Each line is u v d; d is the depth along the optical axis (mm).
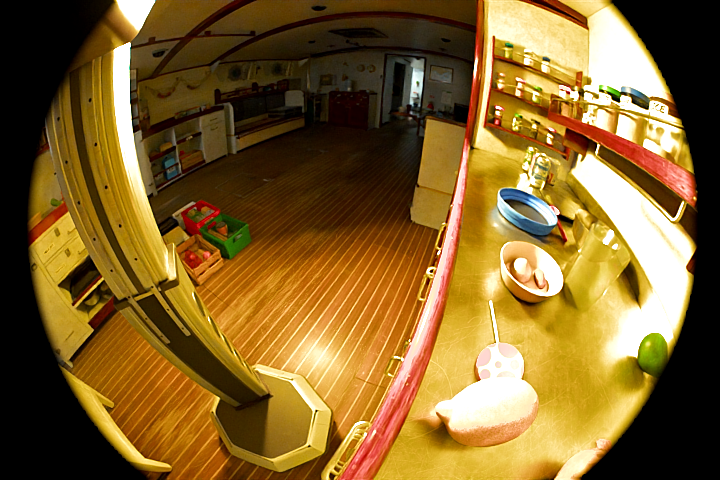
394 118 6932
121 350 699
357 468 98
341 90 5248
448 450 128
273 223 2011
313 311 1320
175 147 2475
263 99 4293
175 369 793
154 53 1192
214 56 2460
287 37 2661
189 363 365
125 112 164
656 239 201
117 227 190
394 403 151
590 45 396
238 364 481
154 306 269
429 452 130
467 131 979
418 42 3019
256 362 989
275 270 1562
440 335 251
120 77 121
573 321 238
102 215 163
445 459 120
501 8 552
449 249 321
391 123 6114
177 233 1593
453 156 1704
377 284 1532
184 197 2335
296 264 1630
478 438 105
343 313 1327
